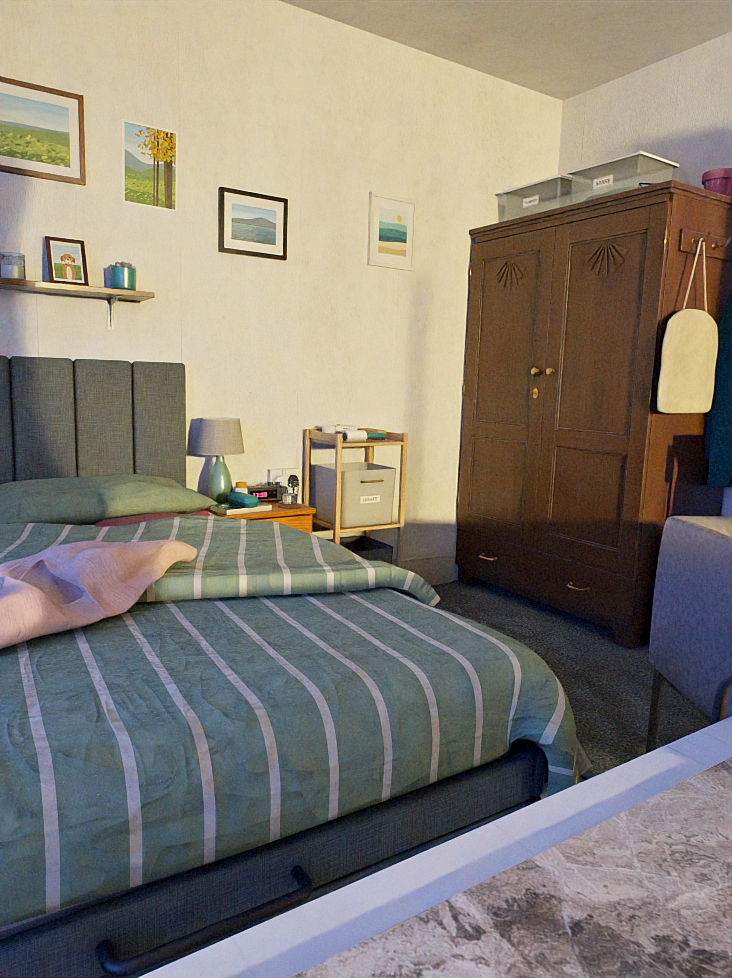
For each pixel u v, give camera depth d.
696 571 1.715
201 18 2.658
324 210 3.052
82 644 1.152
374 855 1.051
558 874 0.294
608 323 2.846
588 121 3.571
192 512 2.395
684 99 3.130
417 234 3.331
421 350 3.445
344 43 2.987
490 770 1.169
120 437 2.654
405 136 3.216
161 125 2.637
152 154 2.635
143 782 0.828
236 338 2.921
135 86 2.569
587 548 2.991
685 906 0.278
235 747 0.896
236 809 0.880
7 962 0.777
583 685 2.503
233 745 0.896
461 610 3.291
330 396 3.206
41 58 2.396
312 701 0.984
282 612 1.340
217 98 2.734
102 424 2.612
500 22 2.922
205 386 2.880
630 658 2.768
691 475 2.915
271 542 1.744
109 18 2.490
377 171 3.165
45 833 0.763
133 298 2.599
